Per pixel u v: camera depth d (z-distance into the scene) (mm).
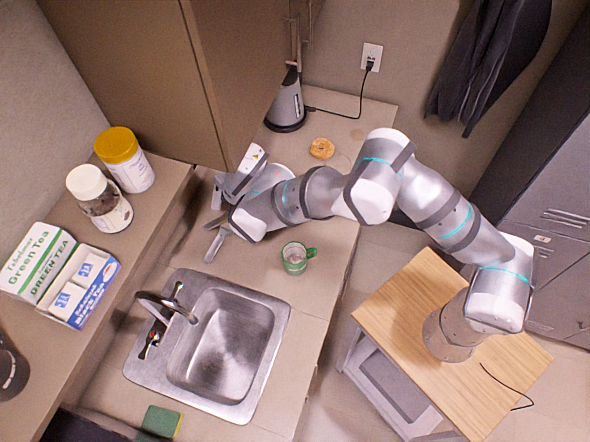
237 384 1352
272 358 1243
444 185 824
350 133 1662
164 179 942
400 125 1825
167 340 1279
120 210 841
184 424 1167
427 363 1214
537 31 1286
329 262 1393
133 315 1325
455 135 1765
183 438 1150
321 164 1592
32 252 775
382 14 1425
